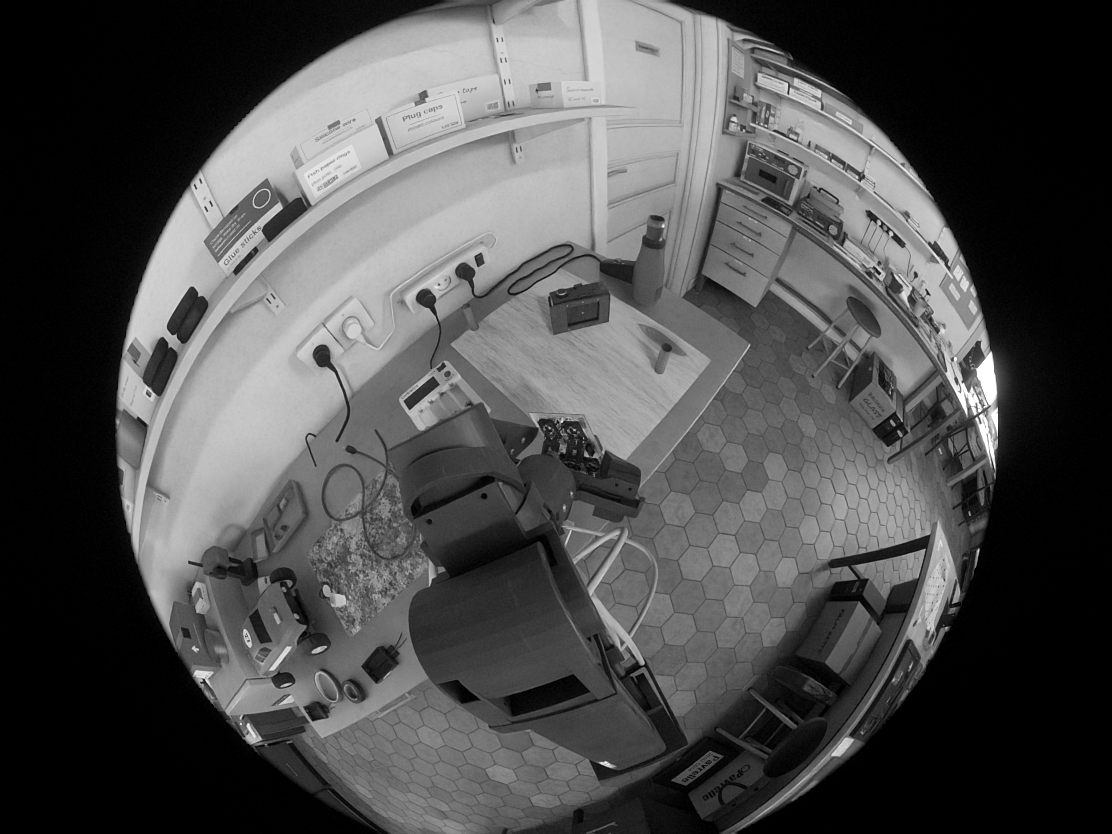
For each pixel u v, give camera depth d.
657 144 0.814
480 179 0.492
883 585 0.855
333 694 0.322
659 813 0.370
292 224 0.175
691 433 1.449
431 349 0.657
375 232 0.425
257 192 0.150
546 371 0.596
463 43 0.164
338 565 0.455
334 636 0.389
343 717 0.295
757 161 0.924
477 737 0.859
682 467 1.378
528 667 0.081
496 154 0.461
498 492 0.134
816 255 1.320
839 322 1.496
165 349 0.107
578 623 0.096
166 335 0.140
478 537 0.135
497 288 0.728
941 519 0.812
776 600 1.032
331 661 0.361
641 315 0.644
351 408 0.611
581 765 0.760
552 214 0.707
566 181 0.642
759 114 0.703
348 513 0.502
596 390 0.569
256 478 0.487
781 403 1.467
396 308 0.588
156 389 0.102
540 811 0.568
